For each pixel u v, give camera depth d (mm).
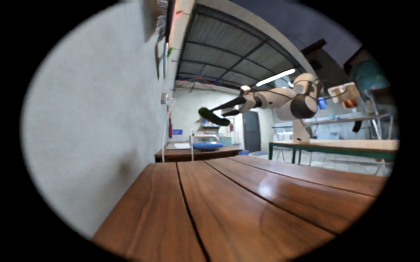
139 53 107
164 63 265
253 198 98
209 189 140
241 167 260
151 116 377
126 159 139
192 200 102
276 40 574
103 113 79
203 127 2596
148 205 74
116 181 84
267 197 93
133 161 169
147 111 305
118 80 91
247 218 56
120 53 61
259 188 125
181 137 1677
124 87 117
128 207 58
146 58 149
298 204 56
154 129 458
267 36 547
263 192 109
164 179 173
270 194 99
